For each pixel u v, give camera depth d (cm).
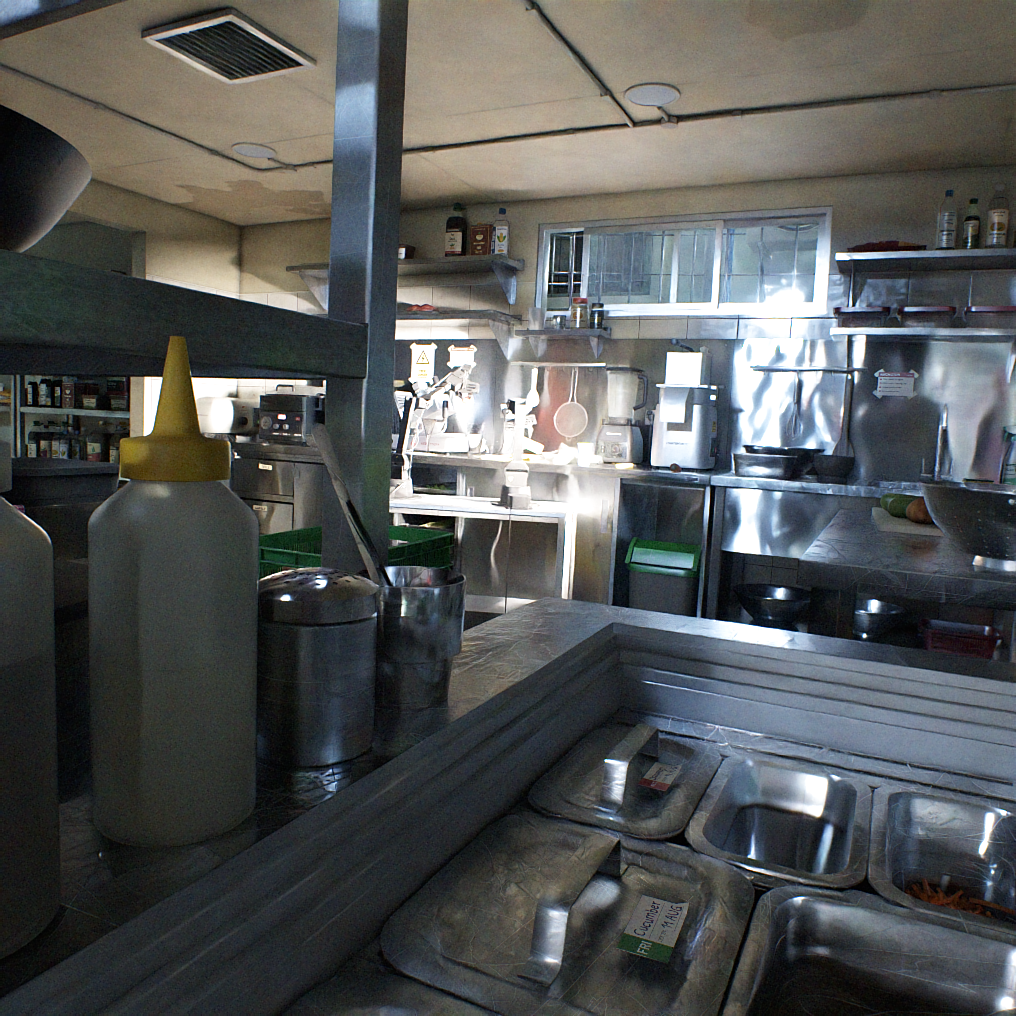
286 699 40.8
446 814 45.1
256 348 50.5
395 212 62.5
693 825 51.2
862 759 63.6
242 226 524.1
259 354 50.8
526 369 441.2
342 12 59.7
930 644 311.8
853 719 65.5
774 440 386.8
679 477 339.0
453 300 459.1
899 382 360.7
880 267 353.7
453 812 45.8
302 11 238.5
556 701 60.9
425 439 414.1
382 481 64.2
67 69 284.8
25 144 46.5
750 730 69.2
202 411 470.2
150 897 29.3
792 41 242.1
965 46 237.1
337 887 36.5
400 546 217.6
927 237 352.6
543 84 284.3
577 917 41.5
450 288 459.4
